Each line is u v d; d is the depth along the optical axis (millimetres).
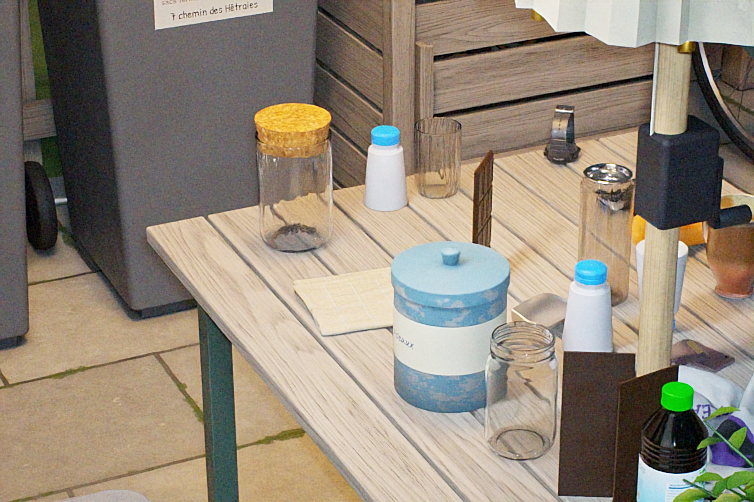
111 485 3372
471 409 2151
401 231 2577
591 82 4008
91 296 4023
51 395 3654
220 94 3752
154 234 2574
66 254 4204
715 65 5056
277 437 3512
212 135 3785
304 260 2500
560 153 2755
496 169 2762
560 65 3957
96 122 3788
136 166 3743
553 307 2359
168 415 3585
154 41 3639
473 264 2137
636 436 1902
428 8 3767
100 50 3625
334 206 2651
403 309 2122
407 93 3806
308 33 3775
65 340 3851
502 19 3851
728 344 2289
